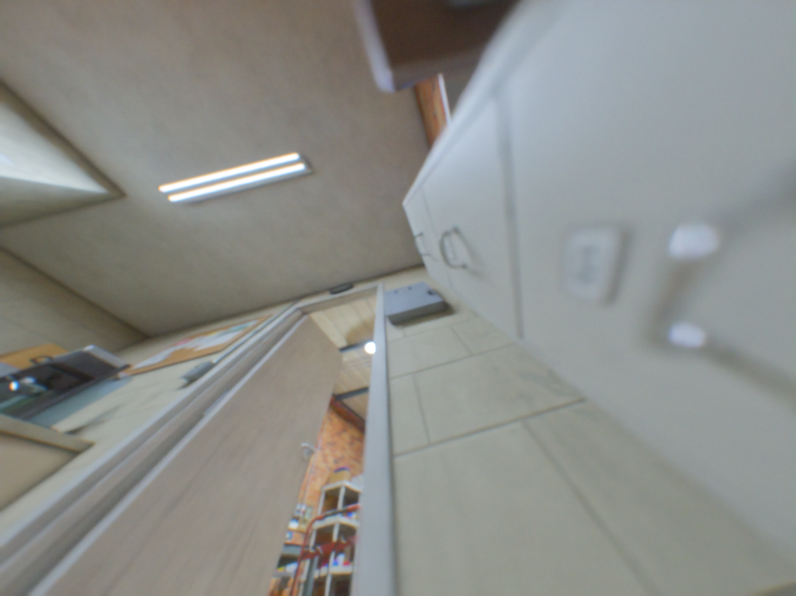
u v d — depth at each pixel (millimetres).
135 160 1305
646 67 81
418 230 689
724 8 62
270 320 1380
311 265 1857
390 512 270
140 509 487
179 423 642
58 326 1501
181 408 672
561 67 107
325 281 1963
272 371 1047
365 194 1627
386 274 2031
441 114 1171
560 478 265
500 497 262
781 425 90
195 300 1848
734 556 185
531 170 153
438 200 374
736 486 118
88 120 1185
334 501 3189
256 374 948
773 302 77
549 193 148
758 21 58
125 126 1222
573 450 290
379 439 370
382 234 1817
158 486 528
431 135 1408
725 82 67
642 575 187
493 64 144
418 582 215
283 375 1109
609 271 130
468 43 168
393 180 1608
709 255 65
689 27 68
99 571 409
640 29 78
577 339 189
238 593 590
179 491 560
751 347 88
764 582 171
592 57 94
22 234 1404
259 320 1472
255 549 671
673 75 76
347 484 3106
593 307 156
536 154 143
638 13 77
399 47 163
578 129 112
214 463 660
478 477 287
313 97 1290
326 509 2984
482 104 170
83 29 1026
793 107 59
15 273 1431
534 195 161
